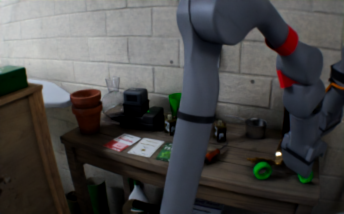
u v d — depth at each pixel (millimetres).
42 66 1493
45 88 1310
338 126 885
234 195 725
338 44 805
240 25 287
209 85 313
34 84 925
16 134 889
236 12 278
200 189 770
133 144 910
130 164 836
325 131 692
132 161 828
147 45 1137
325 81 865
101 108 980
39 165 1004
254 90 996
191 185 337
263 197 665
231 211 1214
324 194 981
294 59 405
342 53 559
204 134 323
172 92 1155
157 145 898
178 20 319
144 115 997
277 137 932
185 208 344
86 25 1251
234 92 1034
